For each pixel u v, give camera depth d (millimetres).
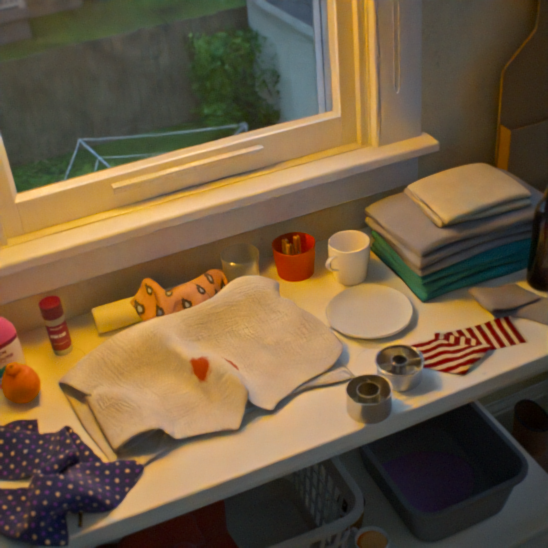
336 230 1838
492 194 1602
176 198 1635
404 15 1605
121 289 1691
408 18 1612
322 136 1730
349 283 1673
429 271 1568
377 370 1423
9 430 1363
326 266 1634
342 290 1669
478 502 1799
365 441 1413
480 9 1692
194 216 1596
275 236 1779
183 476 1293
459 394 1404
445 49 1708
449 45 1707
